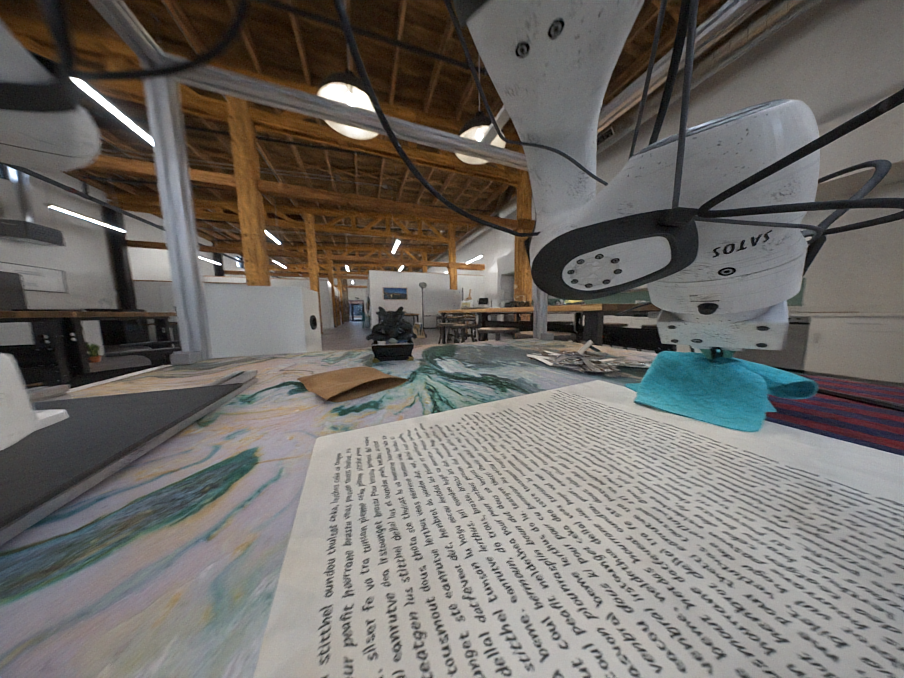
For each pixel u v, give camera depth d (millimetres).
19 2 2441
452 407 272
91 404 227
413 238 8288
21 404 170
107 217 5539
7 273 3132
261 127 3298
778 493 135
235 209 6505
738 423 214
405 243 12171
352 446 194
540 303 927
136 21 442
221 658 75
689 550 104
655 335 1398
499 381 372
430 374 420
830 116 2412
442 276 8800
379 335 516
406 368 468
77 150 181
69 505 137
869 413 237
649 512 124
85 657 76
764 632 78
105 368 2961
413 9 2727
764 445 183
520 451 184
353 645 78
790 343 2236
